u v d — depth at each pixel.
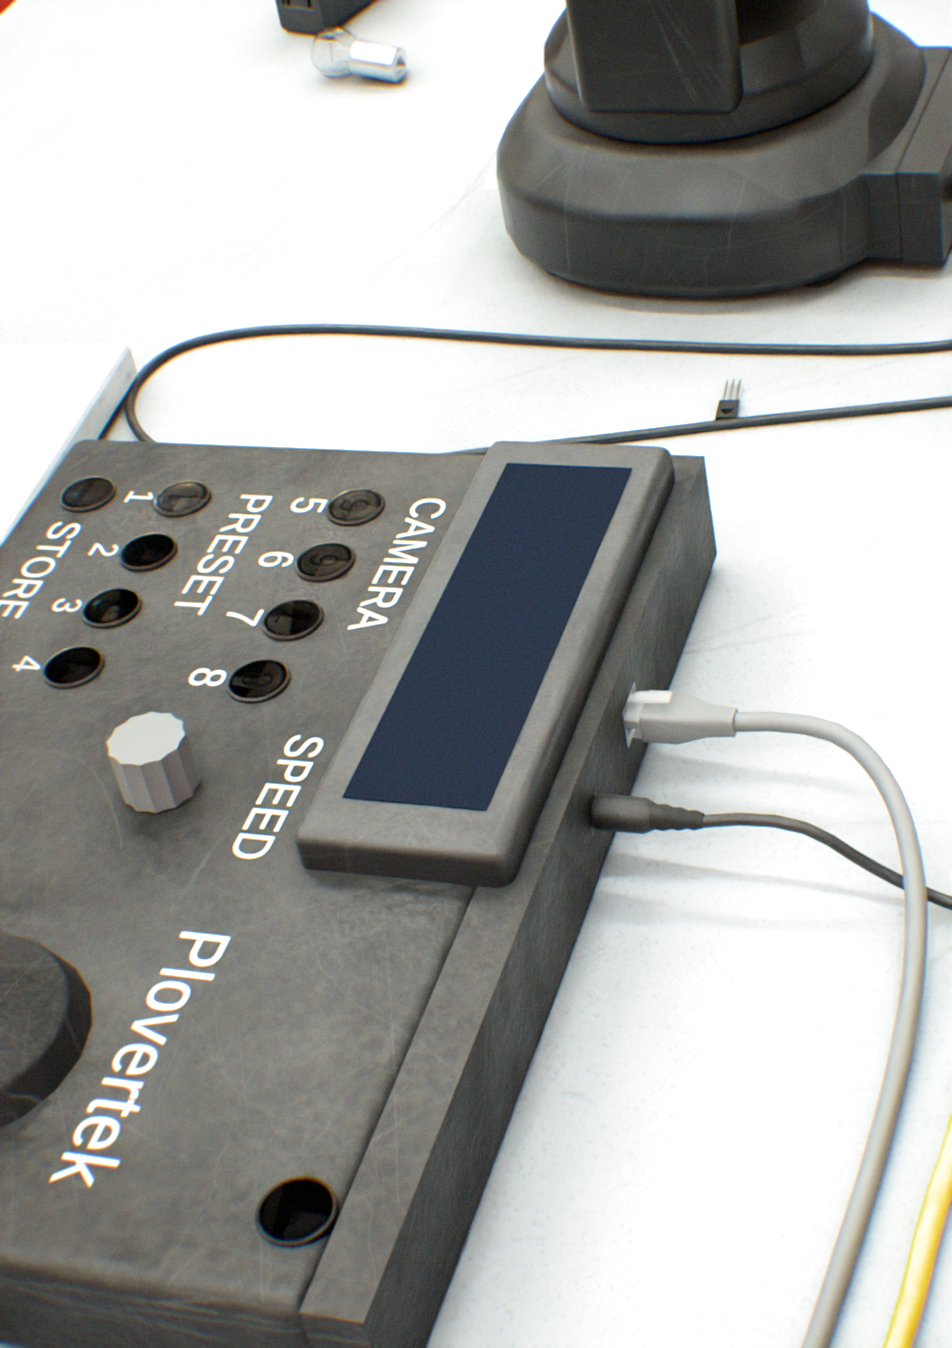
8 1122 0.574
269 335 0.926
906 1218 0.563
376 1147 0.551
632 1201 0.580
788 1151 0.584
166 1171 0.555
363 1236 0.532
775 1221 0.568
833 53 0.864
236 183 1.030
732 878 0.659
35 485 0.836
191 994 0.598
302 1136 0.557
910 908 0.622
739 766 0.693
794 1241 0.563
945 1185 0.562
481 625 0.674
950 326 0.854
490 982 0.585
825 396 0.832
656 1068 0.611
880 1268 0.554
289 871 0.627
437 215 0.979
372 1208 0.537
